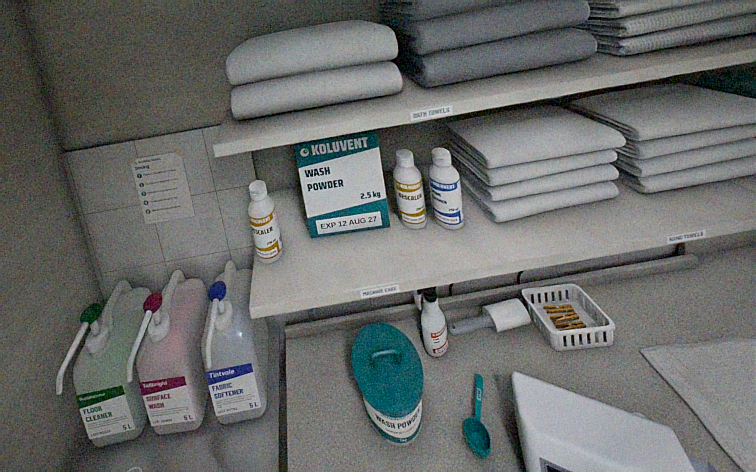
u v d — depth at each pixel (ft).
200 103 2.689
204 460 2.139
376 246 2.045
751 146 2.037
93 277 2.806
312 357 2.622
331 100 1.816
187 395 2.235
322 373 2.502
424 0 1.738
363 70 1.824
